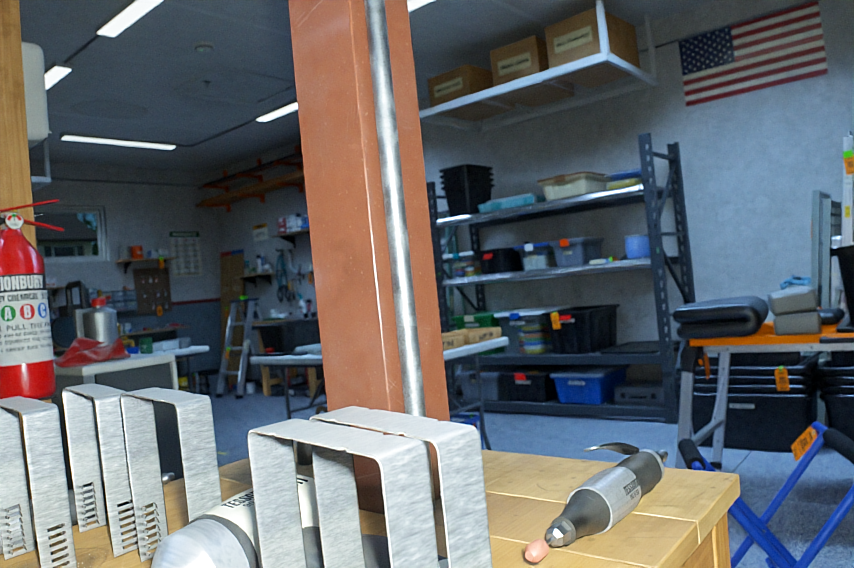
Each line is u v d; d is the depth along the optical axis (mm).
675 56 4702
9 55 1294
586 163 5215
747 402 3467
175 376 1876
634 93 4921
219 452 4765
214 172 8634
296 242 7613
